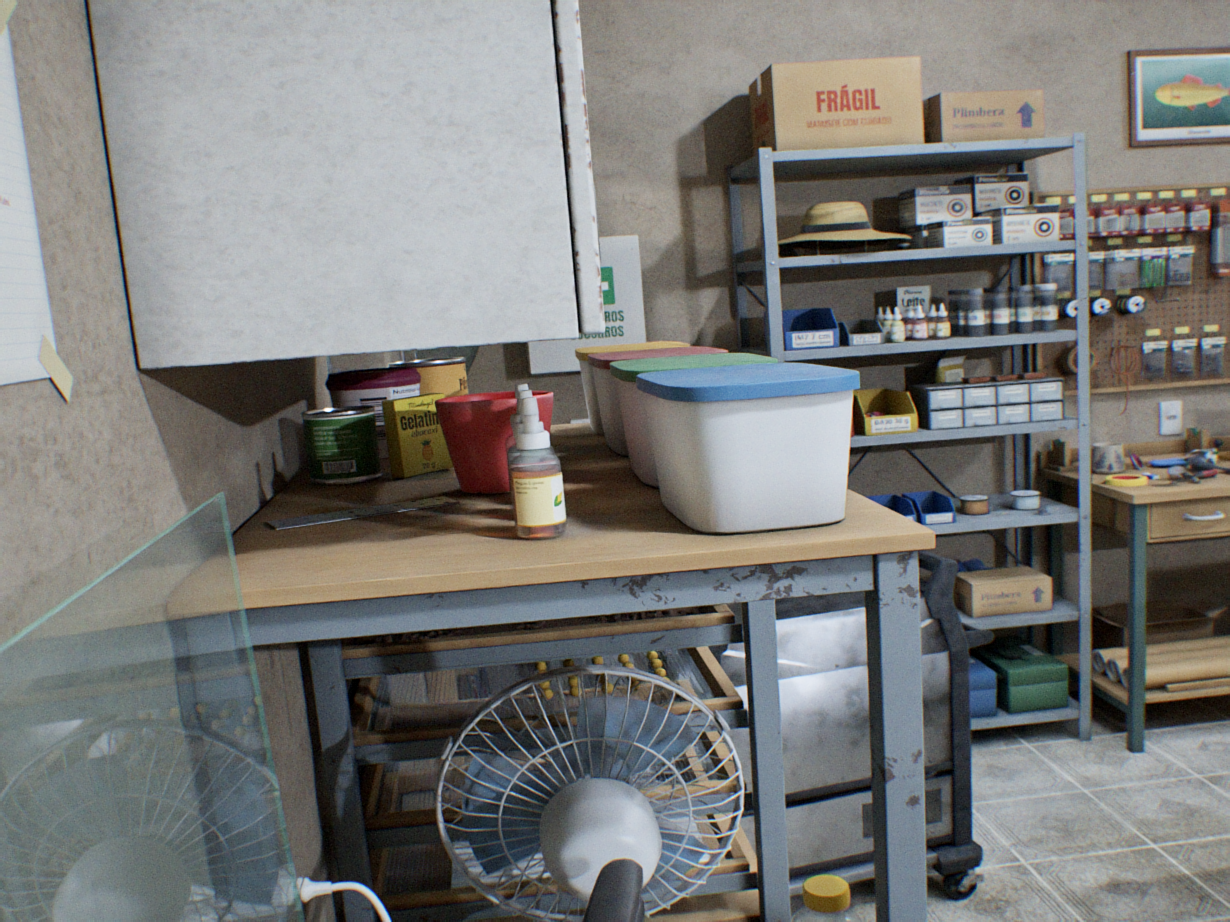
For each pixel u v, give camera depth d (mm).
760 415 767
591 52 3308
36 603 535
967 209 3260
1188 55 3456
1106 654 3464
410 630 751
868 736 2440
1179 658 3390
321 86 707
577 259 740
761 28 3339
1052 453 3587
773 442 774
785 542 758
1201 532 3151
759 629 1206
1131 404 3629
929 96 3414
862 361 3527
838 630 2406
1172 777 3066
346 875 1210
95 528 625
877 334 3128
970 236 3111
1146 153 3502
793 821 2420
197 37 696
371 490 1112
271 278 723
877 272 3486
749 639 1209
